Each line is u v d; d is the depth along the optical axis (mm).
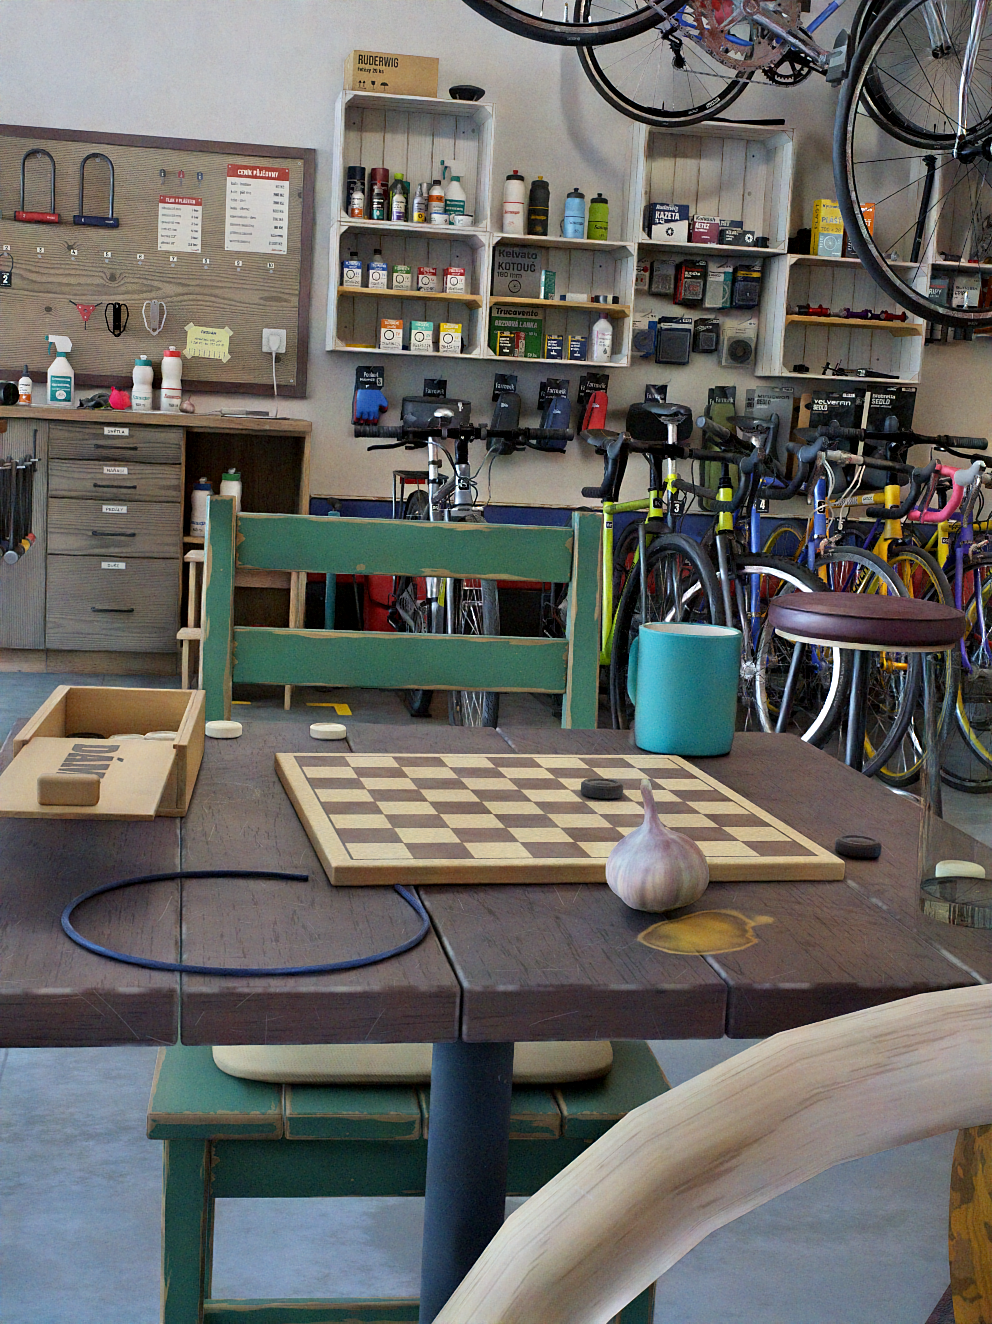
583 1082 1435
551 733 1433
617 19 3070
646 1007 822
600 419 6480
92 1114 2434
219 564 1690
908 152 6710
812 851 1041
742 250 6399
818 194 6675
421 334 6257
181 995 785
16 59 6106
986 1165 809
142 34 6165
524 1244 332
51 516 5889
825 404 6555
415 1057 1399
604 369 6635
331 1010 796
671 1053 2784
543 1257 329
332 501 5891
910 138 6167
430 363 6518
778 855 1027
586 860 992
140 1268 2019
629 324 6345
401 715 5593
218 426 5923
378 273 6196
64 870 958
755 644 5351
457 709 4832
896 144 6697
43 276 6211
